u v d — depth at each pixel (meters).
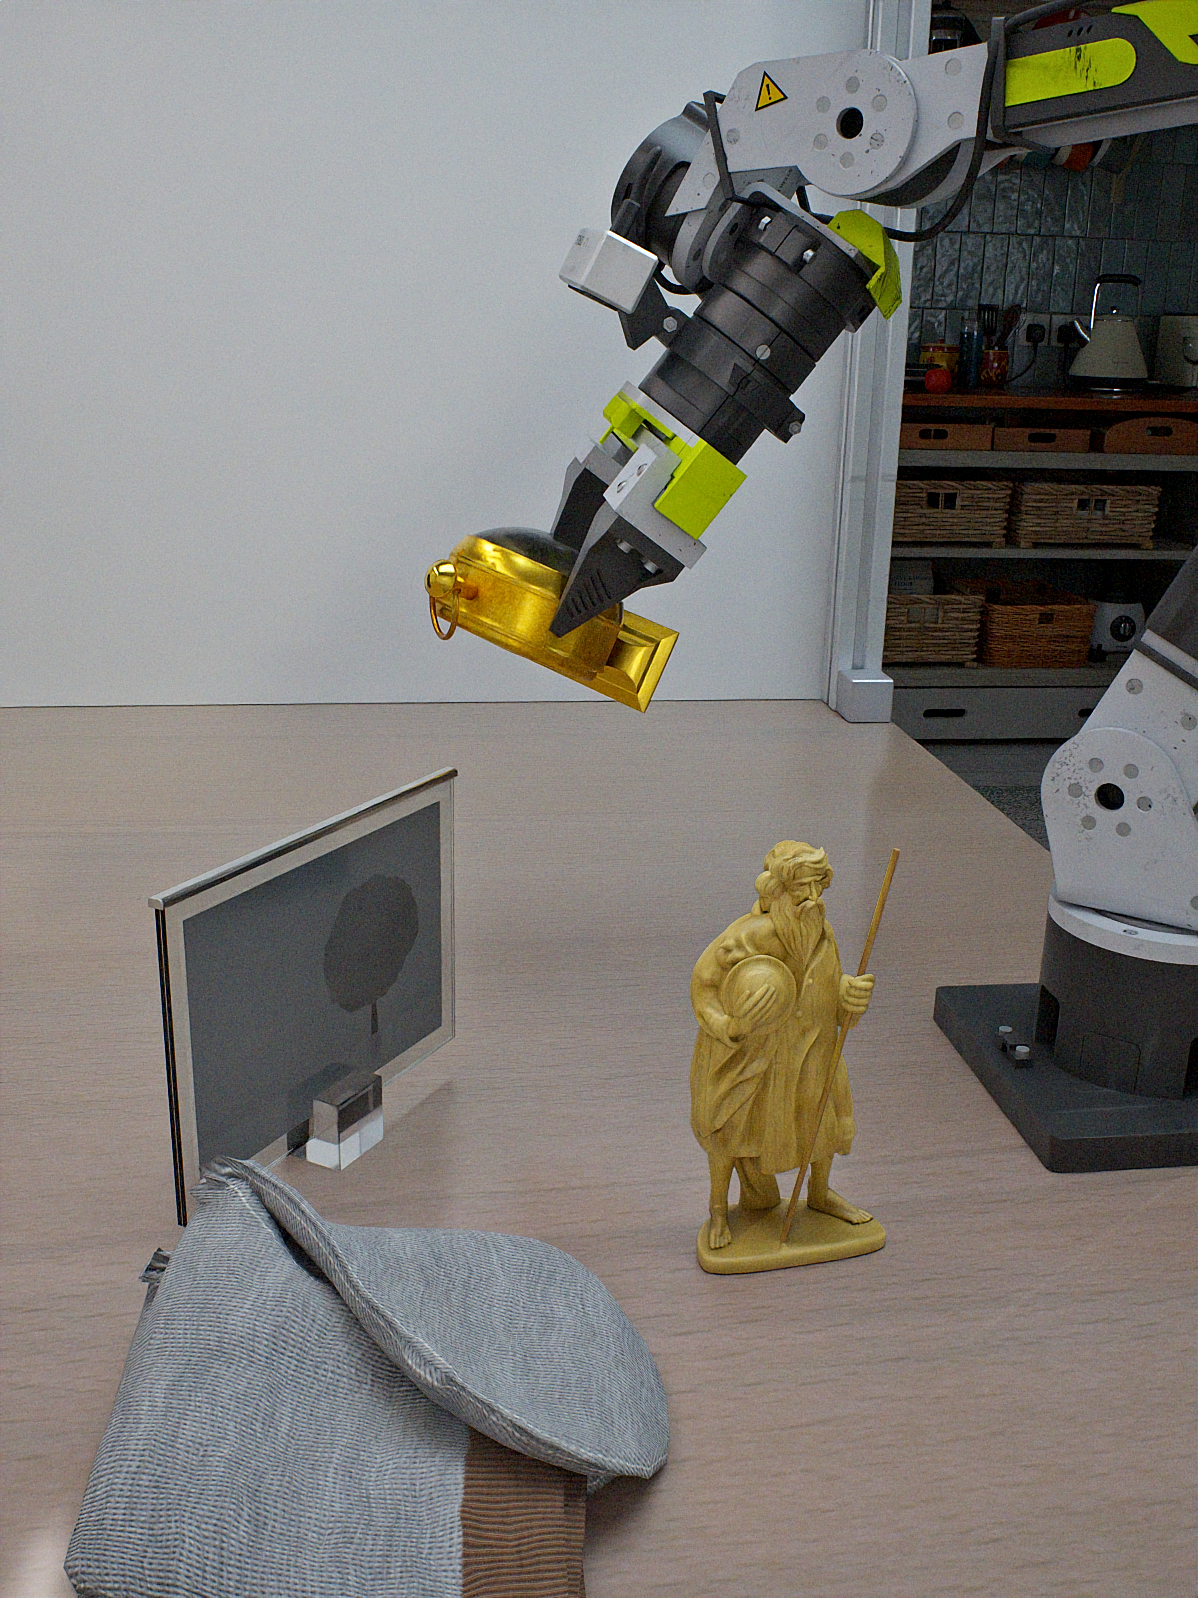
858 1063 0.682
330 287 1.173
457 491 1.232
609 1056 0.683
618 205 0.679
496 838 0.960
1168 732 0.600
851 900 0.872
